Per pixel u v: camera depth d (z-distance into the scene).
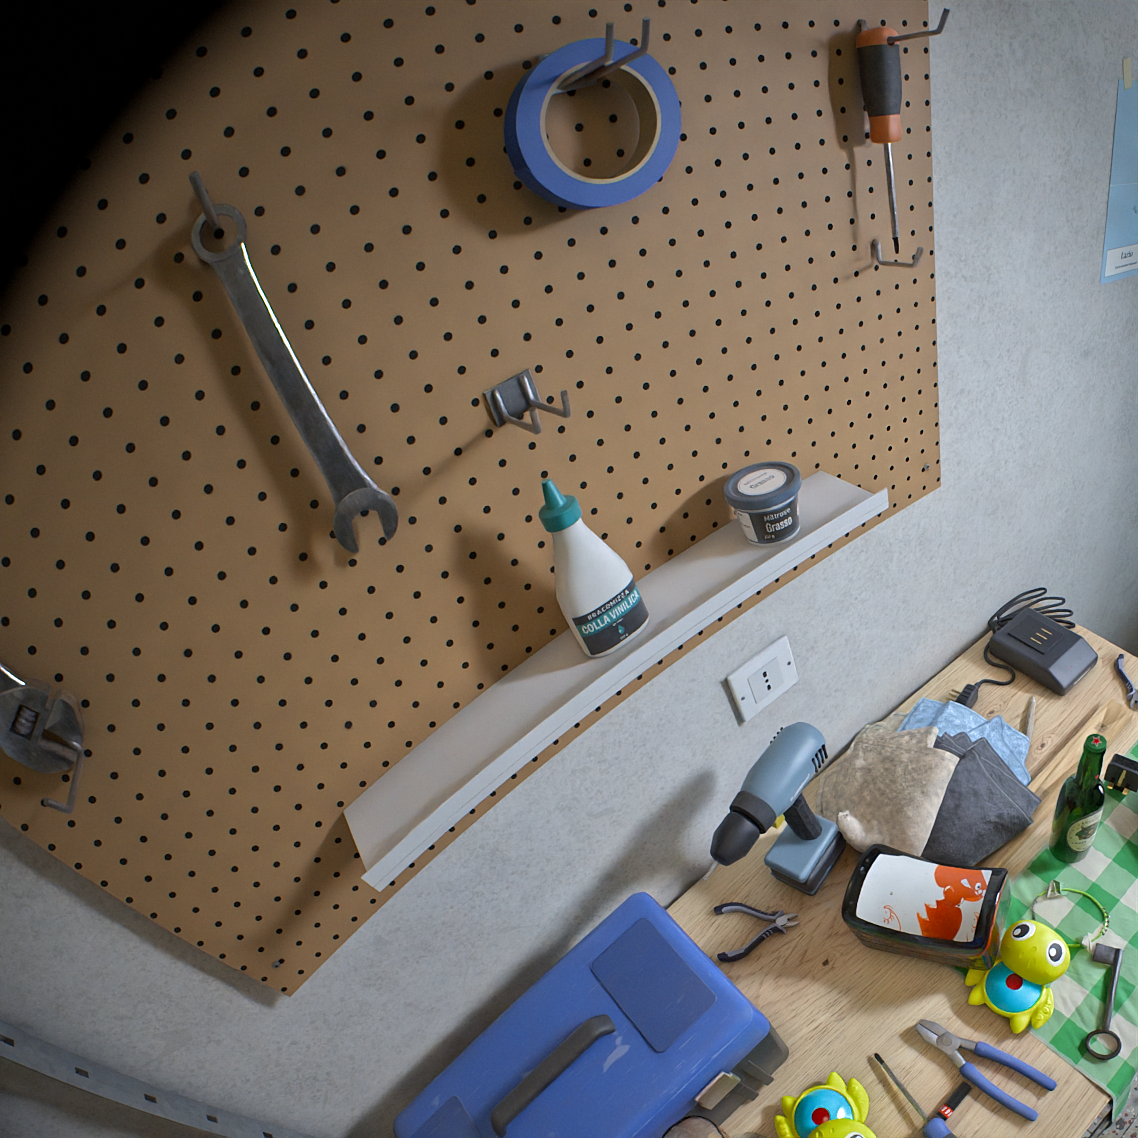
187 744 0.293
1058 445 1.001
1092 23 0.494
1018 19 0.442
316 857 0.418
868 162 0.452
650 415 0.471
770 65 0.334
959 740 0.929
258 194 0.171
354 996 0.523
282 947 0.416
